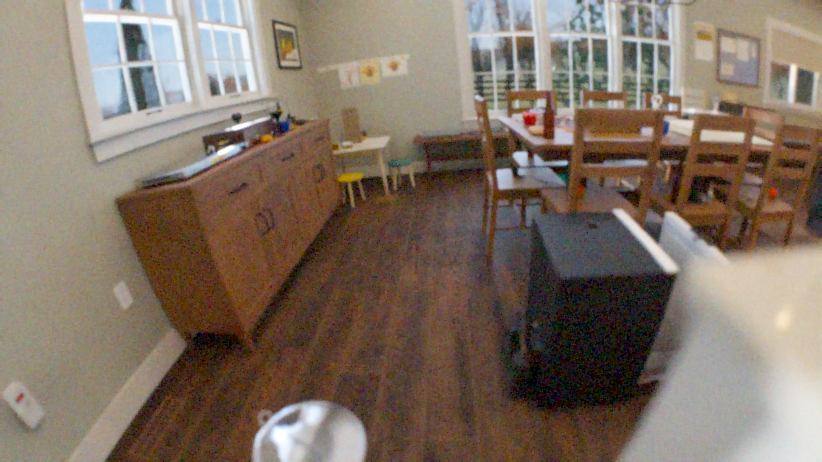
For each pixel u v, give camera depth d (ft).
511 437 3.337
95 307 3.461
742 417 0.574
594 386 3.337
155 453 3.230
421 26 10.765
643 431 1.086
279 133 6.584
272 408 3.996
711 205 4.574
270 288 5.630
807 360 0.423
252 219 5.233
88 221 3.436
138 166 4.362
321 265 7.371
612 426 3.169
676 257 3.469
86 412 2.976
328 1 10.494
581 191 5.308
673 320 3.490
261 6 7.850
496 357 4.474
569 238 3.385
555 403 3.533
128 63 4.081
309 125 7.692
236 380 4.461
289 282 6.857
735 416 0.602
